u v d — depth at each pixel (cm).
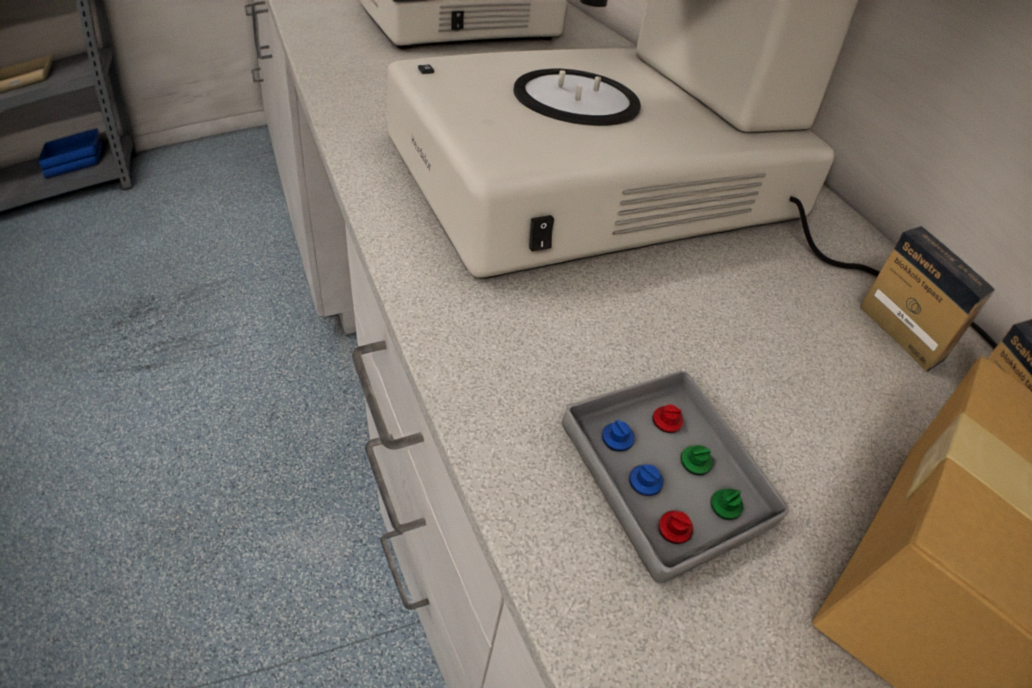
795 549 40.0
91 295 172.7
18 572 110.3
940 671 29.5
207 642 110.3
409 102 60.2
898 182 68.0
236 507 132.6
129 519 125.6
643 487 41.6
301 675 109.3
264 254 193.9
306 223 142.1
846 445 46.9
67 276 177.4
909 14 58.8
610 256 60.3
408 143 63.6
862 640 33.2
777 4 51.1
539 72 64.9
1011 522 28.5
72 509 124.1
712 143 58.9
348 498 138.4
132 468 134.8
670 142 57.7
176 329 167.3
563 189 51.4
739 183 60.1
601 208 54.7
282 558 126.0
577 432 43.1
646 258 60.8
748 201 62.6
